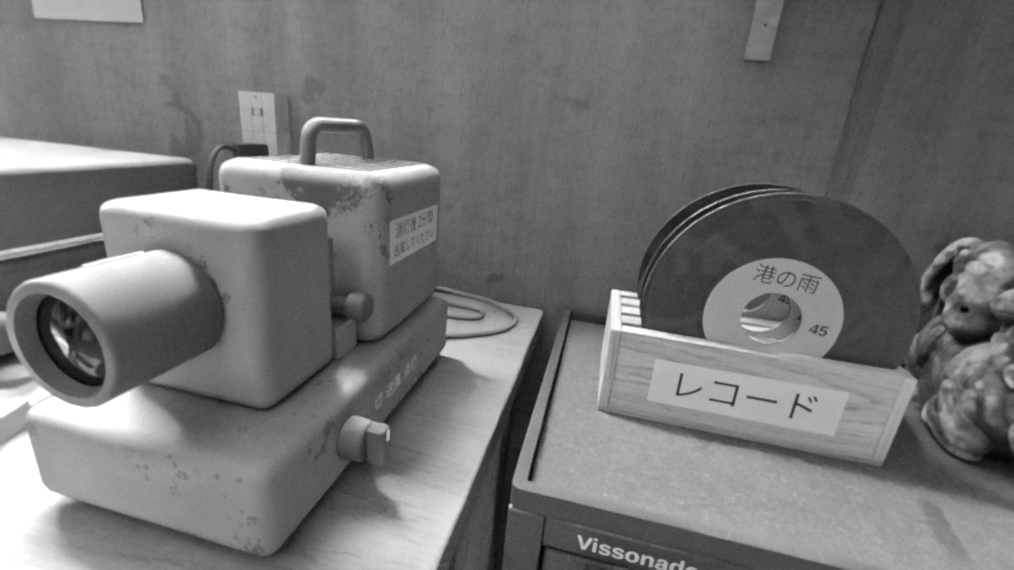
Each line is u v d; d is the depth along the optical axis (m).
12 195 0.346
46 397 0.311
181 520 0.217
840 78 0.441
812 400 0.320
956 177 0.442
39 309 0.182
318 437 0.234
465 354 0.441
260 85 0.584
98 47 0.624
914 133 0.439
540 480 0.284
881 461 0.322
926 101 0.430
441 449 0.310
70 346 0.179
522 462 0.283
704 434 0.343
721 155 0.484
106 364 0.172
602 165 0.515
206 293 0.209
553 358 0.417
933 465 0.330
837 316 0.312
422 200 0.345
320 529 0.243
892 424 0.312
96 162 0.411
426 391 0.375
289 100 0.581
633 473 0.297
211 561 0.221
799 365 0.316
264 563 0.222
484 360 0.433
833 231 0.298
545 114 0.513
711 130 0.479
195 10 0.576
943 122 0.432
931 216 0.456
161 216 0.213
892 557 0.250
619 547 0.259
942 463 0.333
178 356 0.200
